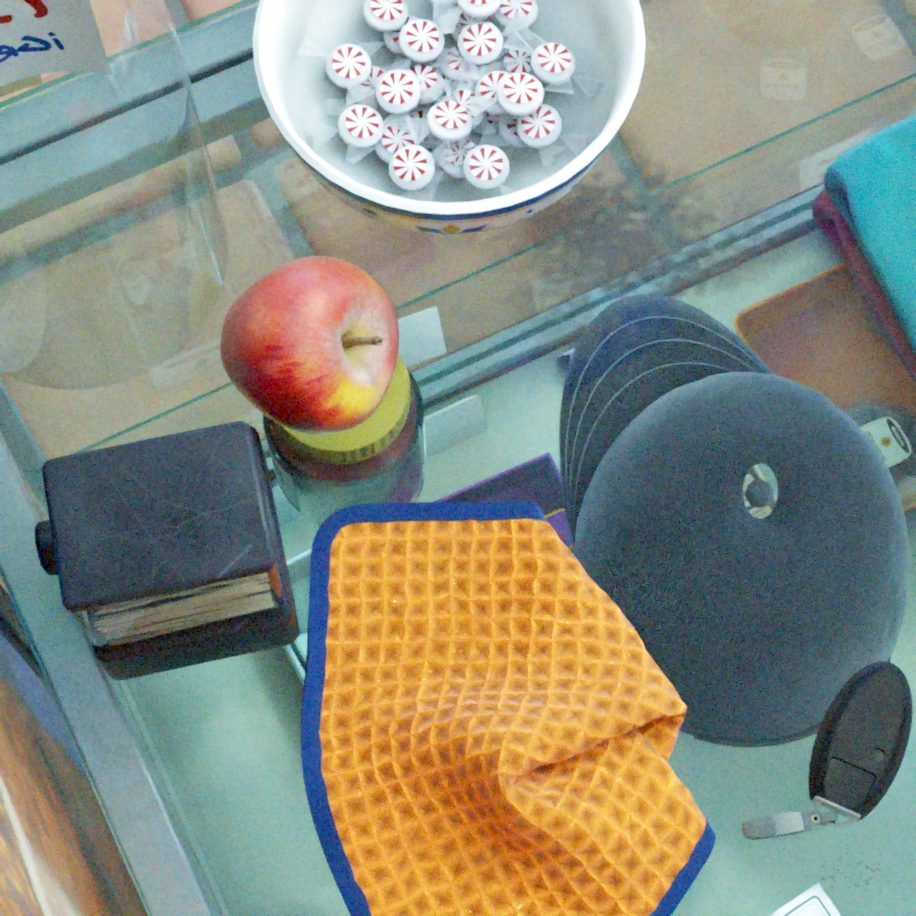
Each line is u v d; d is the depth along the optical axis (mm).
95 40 796
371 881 752
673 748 766
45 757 798
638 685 757
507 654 777
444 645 784
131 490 704
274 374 764
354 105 827
